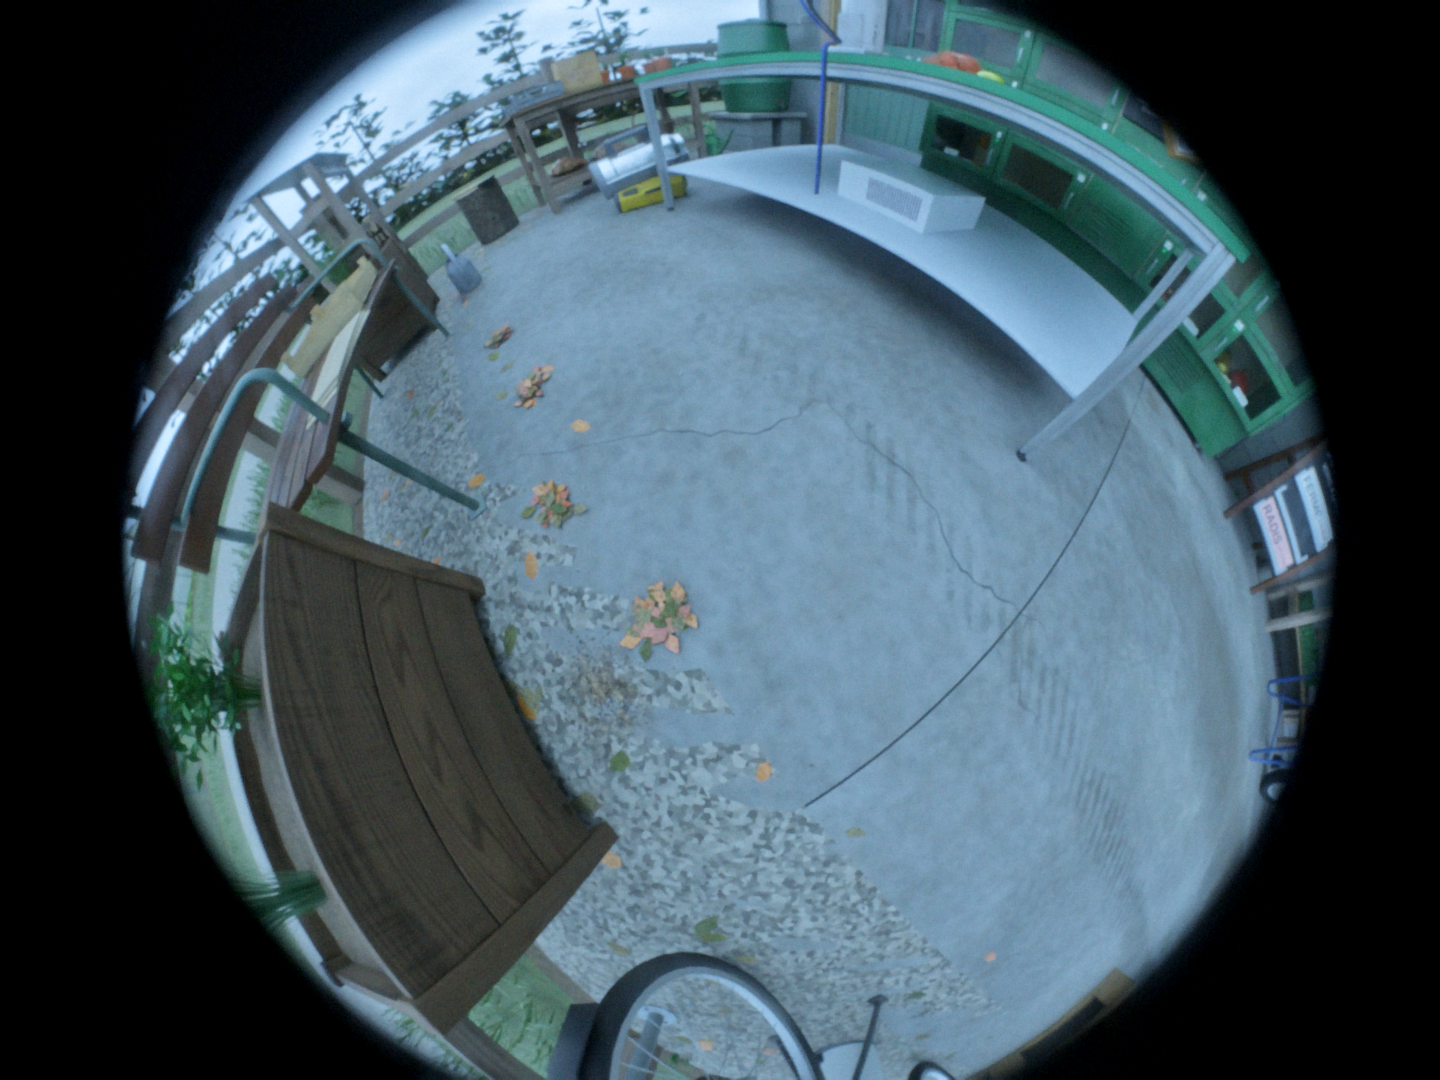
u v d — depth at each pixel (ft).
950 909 1.197
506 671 1.966
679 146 3.026
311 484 0.899
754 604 1.997
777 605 1.985
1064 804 1.309
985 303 1.715
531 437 2.512
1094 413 2.233
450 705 1.245
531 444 2.490
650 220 3.701
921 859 1.396
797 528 2.111
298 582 0.679
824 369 2.474
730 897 1.434
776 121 4.296
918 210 1.872
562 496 2.277
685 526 2.169
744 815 1.624
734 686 1.867
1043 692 1.628
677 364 2.594
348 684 0.743
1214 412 1.401
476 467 2.492
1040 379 2.375
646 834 1.608
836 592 1.979
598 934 1.318
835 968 1.127
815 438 2.289
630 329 2.801
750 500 2.188
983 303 1.714
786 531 2.111
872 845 1.482
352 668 0.802
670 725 1.810
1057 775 1.408
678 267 3.109
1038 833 1.279
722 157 3.126
